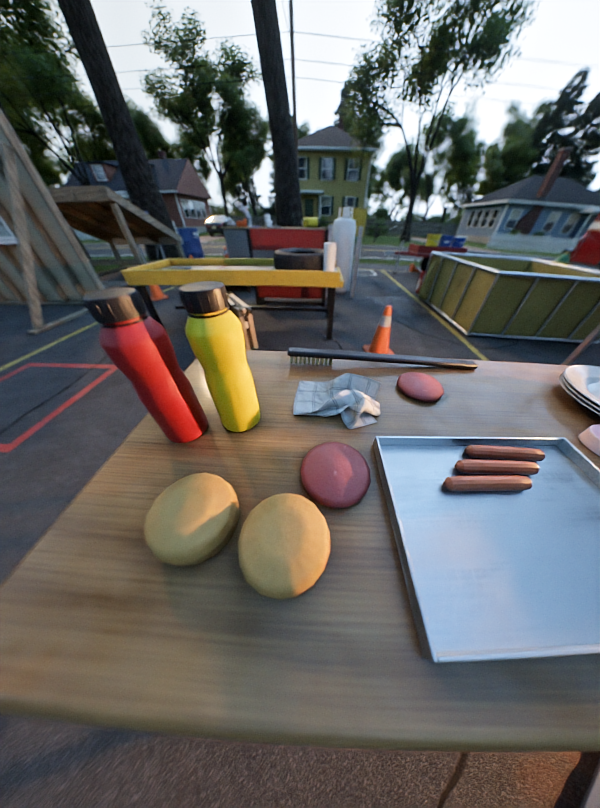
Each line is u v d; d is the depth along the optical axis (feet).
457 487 0.889
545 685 0.520
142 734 1.678
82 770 1.537
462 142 83.061
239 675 0.533
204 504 0.710
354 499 0.861
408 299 11.934
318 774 1.568
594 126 78.387
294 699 0.506
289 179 18.561
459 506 0.875
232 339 0.834
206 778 1.541
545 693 0.510
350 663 0.554
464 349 7.342
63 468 3.560
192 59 71.950
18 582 0.654
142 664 0.540
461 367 1.703
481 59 31.263
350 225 9.794
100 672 0.525
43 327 7.988
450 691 0.516
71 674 0.519
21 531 2.801
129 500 0.873
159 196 20.574
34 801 1.431
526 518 0.837
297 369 1.661
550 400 1.446
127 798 1.463
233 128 86.506
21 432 4.136
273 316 9.278
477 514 0.850
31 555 0.711
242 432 1.173
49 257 9.293
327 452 1.023
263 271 6.113
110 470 0.974
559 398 1.466
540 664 0.548
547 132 95.562
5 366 6.020
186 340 7.408
